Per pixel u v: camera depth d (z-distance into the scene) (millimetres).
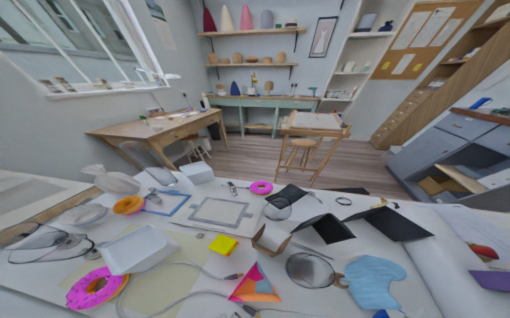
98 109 1179
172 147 2034
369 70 1854
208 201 438
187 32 1759
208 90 2440
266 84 2086
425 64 1758
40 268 296
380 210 346
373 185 1673
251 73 2206
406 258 315
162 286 271
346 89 2136
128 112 1391
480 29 1452
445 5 1385
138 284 274
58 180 546
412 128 2045
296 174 1856
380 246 337
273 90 2360
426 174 1460
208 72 2312
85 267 298
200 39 1969
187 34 1766
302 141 1524
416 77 1878
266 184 483
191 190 501
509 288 191
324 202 453
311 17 1614
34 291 265
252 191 466
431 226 303
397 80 1947
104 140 1206
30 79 905
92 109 1145
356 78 1999
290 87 2273
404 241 330
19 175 573
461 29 1491
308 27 1683
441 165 1301
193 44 1891
